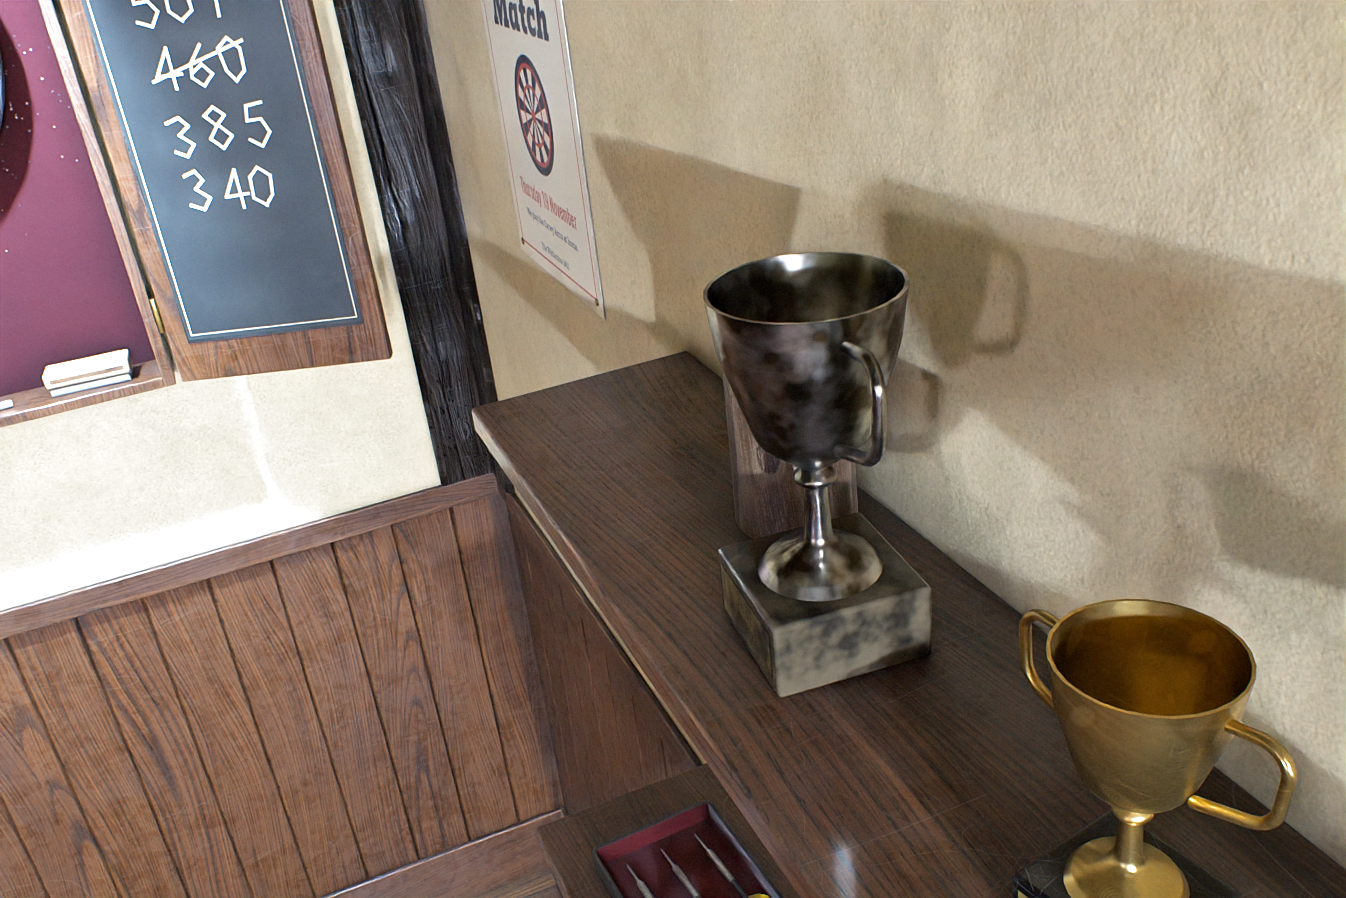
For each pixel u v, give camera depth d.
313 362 1.742
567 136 1.220
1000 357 0.637
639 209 1.090
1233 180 0.463
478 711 2.322
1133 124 0.503
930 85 0.628
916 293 0.696
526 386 1.731
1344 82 0.409
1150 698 0.457
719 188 0.913
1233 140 0.458
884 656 0.649
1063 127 0.543
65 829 2.091
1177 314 0.510
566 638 1.977
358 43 1.744
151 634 2.006
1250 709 0.535
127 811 2.123
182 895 2.236
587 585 0.785
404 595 2.157
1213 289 0.488
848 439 0.597
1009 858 0.531
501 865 2.487
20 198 1.661
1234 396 0.493
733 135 0.865
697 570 0.760
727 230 0.921
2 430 1.787
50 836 2.086
